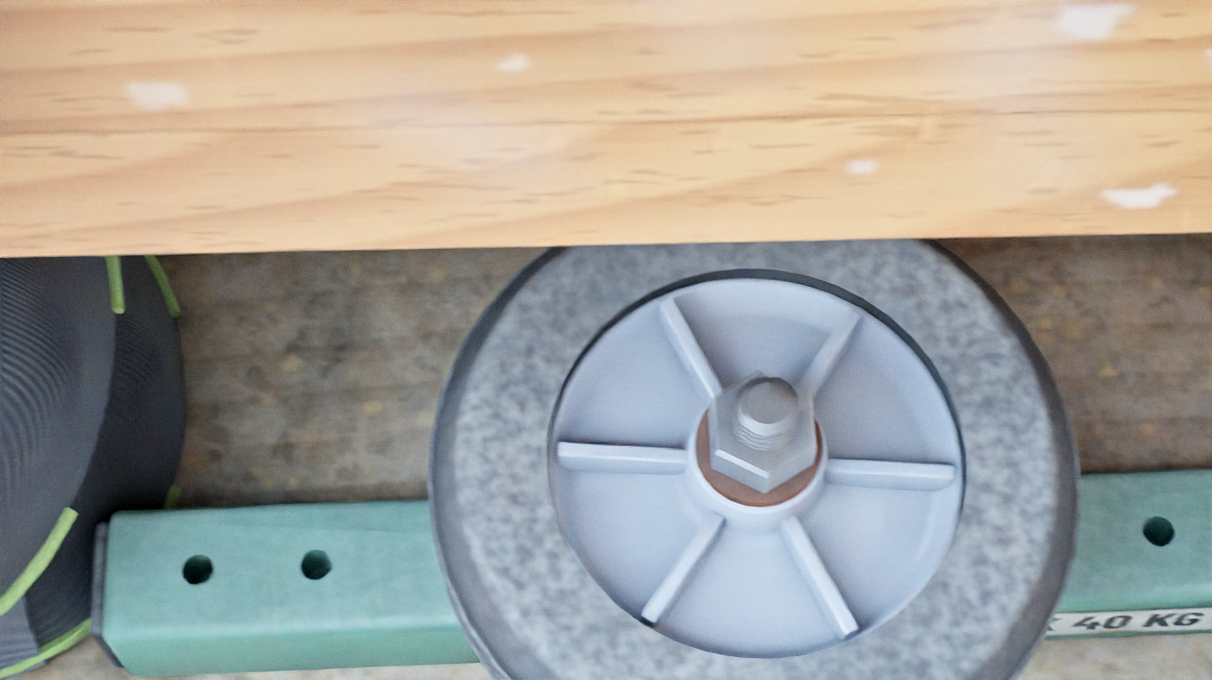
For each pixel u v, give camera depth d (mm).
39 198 178
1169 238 523
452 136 170
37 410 413
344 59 159
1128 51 161
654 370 427
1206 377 508
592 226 185
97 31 155
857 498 416
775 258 427
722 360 428
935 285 423
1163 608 460
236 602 452
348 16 154
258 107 165
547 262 426
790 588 408
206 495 494
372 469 497
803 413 395
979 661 392
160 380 481
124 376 472
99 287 442
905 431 422
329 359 509
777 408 385
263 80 162
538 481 407
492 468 407
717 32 157
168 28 155
